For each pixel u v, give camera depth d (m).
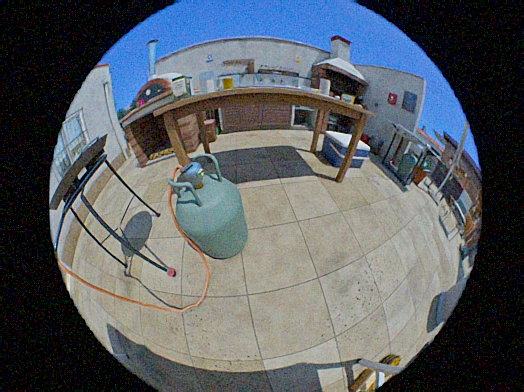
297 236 0.768
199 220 0.370
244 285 0.564
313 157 1.479
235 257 0.671
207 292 0.516
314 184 1.114
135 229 0.713
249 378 0.160
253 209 0.912
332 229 0.794
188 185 0.302
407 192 1.125
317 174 1.225
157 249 0.640
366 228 0.781
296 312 0.460
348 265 0.610
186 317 0.388
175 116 0.480
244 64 1.481
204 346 0.285
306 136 2.052
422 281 0.311
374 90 1.333
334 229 0.793
